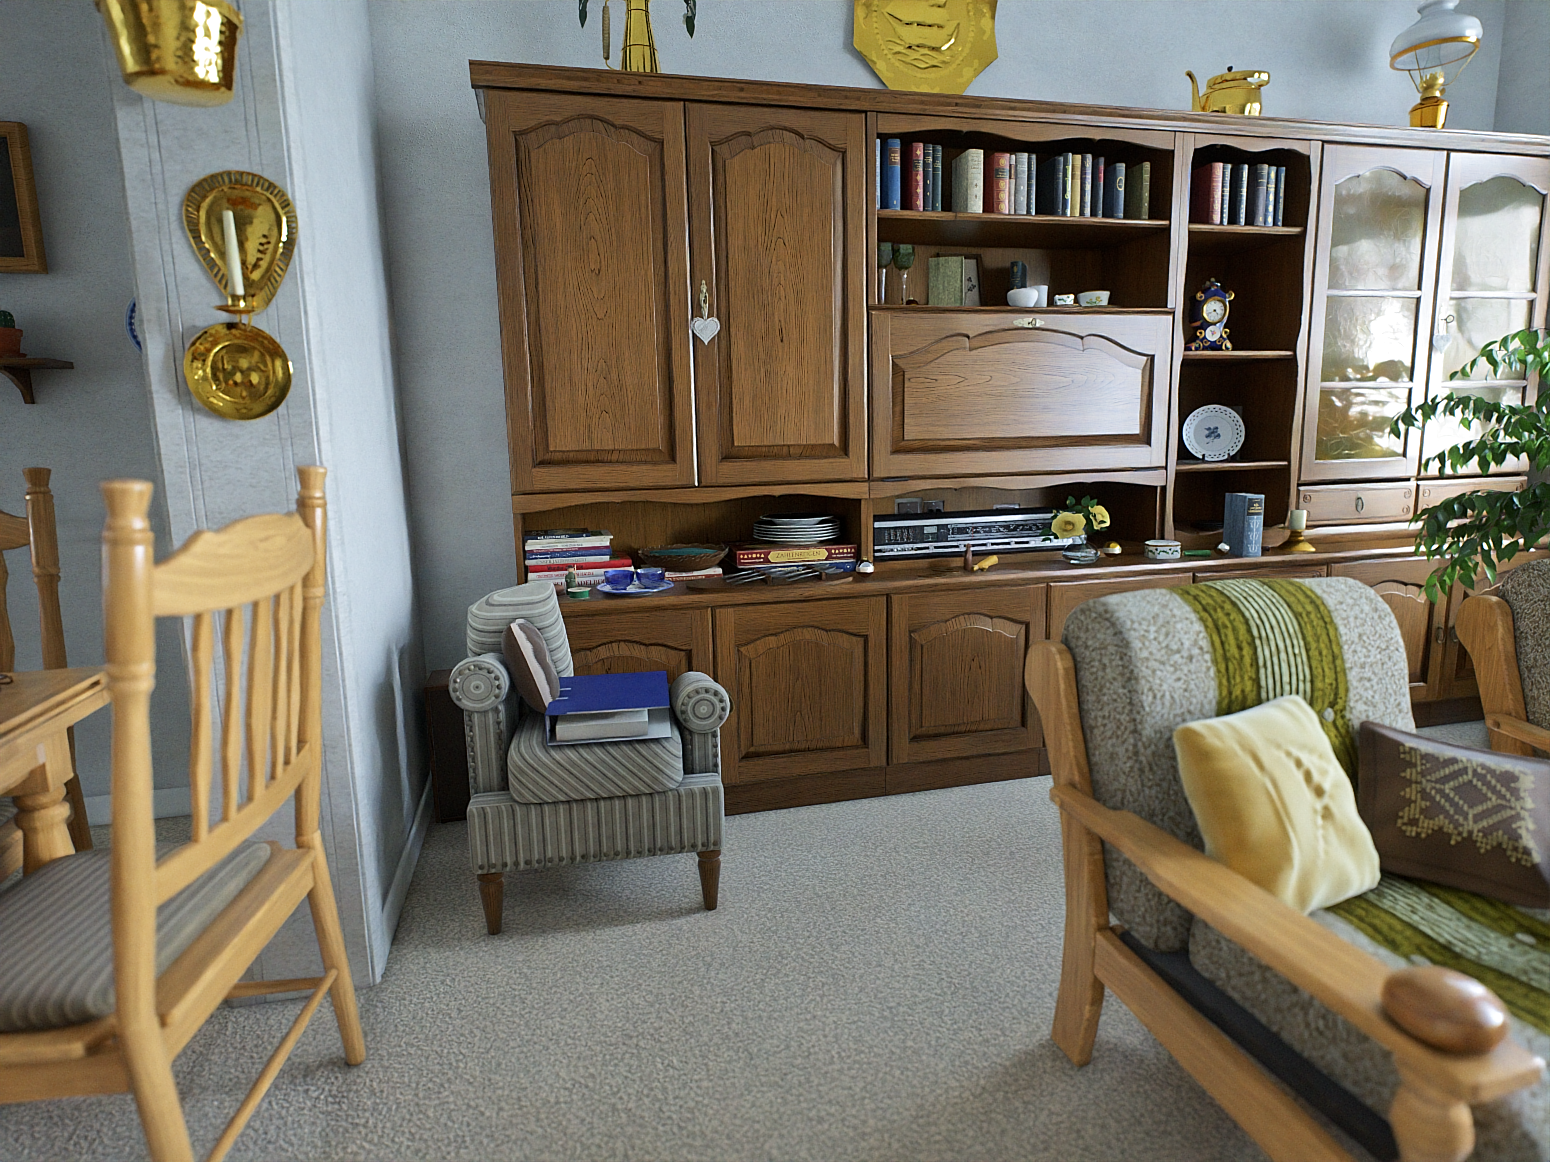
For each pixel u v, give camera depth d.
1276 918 1.127
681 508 3.059
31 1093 1.080
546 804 2.049
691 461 2.655
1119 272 3.213
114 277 2.572
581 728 2.040
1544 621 1.823
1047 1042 1.683
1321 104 3.440
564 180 2.456
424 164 2.722
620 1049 1.693
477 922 2.151
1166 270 2.959
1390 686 1.586
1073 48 3.166
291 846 1.823
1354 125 3.000
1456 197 3.177
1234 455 3.358
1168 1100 1.532
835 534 2.978
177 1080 1.639
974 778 2.903
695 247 2.566
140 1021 1.076
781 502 3.142
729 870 2.377
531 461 2.544
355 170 2.287
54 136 2.489
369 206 2.451
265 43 1.606
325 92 2.000
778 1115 1.519
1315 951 1.055
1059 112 2.756
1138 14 3.206
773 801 2.743
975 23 3.058
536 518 2.947
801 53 2.943
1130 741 1.464
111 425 2.625
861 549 2.852
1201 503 3.564
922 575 2.747
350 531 1.974
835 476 2.771
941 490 3.283
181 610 1.078
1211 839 1.303
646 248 2.535
